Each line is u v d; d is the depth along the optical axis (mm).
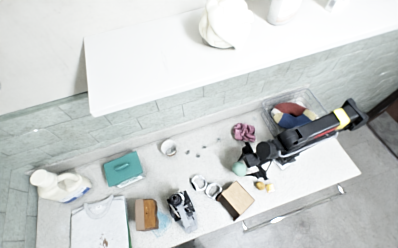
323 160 959
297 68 925
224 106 998
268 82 945
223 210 873
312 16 502
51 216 891
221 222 850
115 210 859
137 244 825
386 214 1640
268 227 1632
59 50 512
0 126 649
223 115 1043
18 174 897
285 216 889
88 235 818
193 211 797
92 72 443
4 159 792
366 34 473
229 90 897
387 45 1016
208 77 422
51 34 475
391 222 1612
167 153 1005
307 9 516
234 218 833
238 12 390
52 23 457
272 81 949
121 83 424
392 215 1635
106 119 791
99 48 479
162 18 525
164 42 480
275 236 1600
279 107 1055
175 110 890
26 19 434
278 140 735
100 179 961
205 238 1614
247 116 1093
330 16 499
